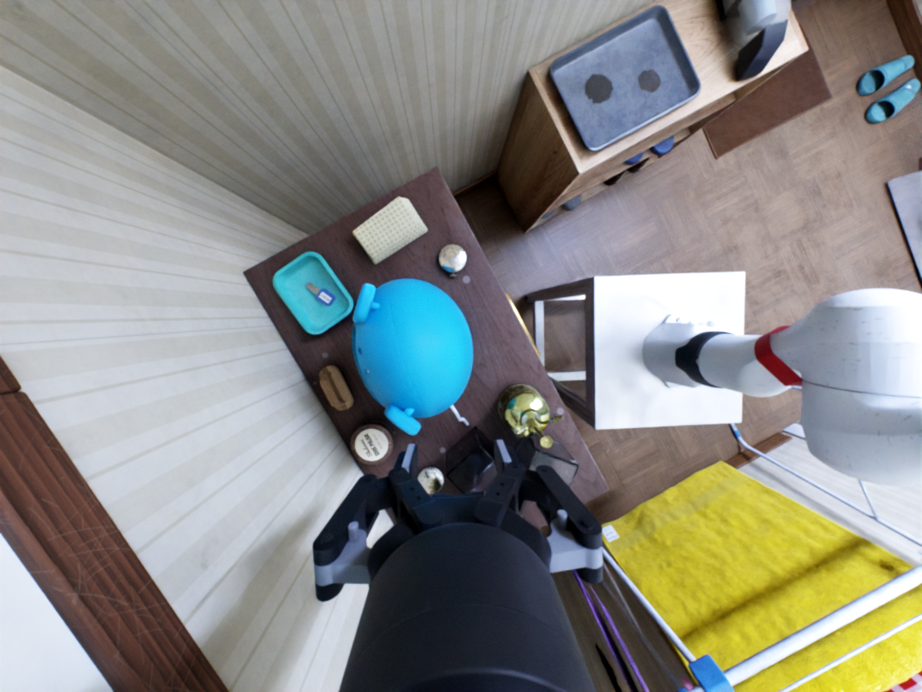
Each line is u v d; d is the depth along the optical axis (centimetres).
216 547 25.5
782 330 44.4
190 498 25.6
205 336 35.9
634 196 130.4
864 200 134.0
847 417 35.1
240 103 44.9
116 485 21.6
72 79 33.1
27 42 29.0
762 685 51.3
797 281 135.3
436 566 8.7
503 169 115.2
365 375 32.3
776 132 130.8
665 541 80.3
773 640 55.3
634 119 73.1
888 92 131.3
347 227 49.5
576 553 12.8
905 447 31.0
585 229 130.5
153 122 41.3
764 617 58.4
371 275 50.1
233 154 52.5
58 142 31.1
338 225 49.4
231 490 29.3
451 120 75.6
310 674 27.3
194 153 48.6
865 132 132.1
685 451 138.5
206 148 48.9
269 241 65.5
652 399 70.8
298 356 50.5
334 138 61.1
